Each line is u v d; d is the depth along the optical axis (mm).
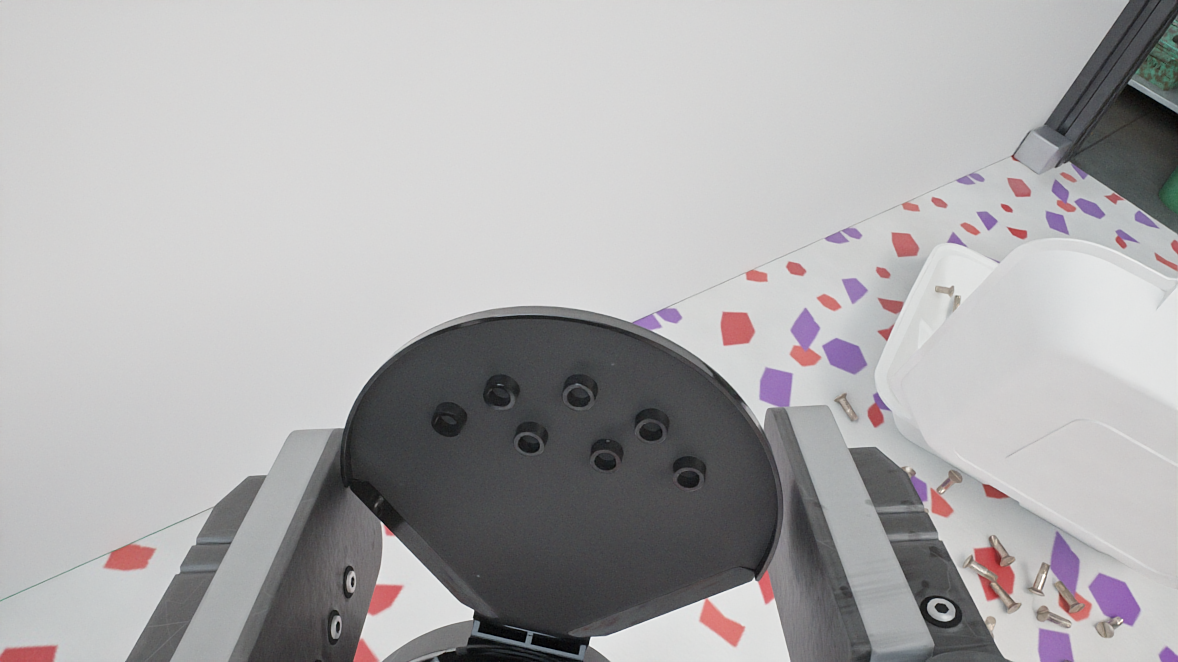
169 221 285
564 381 84
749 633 435
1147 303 310
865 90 567
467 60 323
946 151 764
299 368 383
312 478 87
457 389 86
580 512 93
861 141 622
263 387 376
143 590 376
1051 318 327
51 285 272
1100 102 865
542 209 421
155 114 256
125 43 235
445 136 343
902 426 550
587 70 371
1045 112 889
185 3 238
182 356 331
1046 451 394
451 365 85
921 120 671
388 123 319
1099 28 812
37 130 235
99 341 300
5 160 235
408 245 374
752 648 430
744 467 87
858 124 598
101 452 338
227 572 76
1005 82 740
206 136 272
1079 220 851
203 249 302
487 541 97
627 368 82
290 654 76
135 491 367
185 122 264
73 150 246
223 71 261
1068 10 720
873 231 738
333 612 87
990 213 814
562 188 420
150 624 76
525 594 101
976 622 71
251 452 403
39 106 231
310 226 329
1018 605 480
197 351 335
